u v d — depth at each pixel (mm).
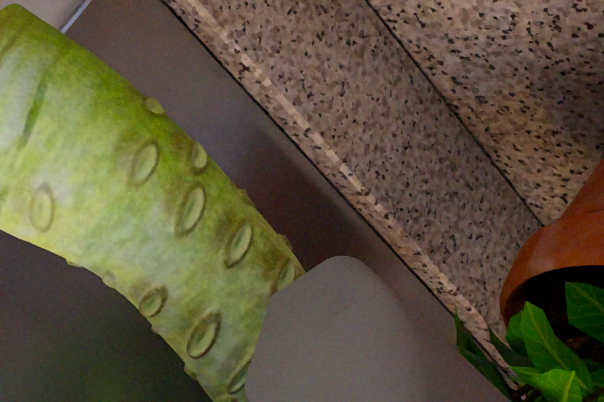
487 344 457
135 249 144
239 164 368
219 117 363
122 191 140
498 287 451
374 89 403
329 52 387
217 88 363
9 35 139
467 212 439
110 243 143
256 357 129
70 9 333
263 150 376
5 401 300
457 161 437
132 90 148
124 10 338
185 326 149
